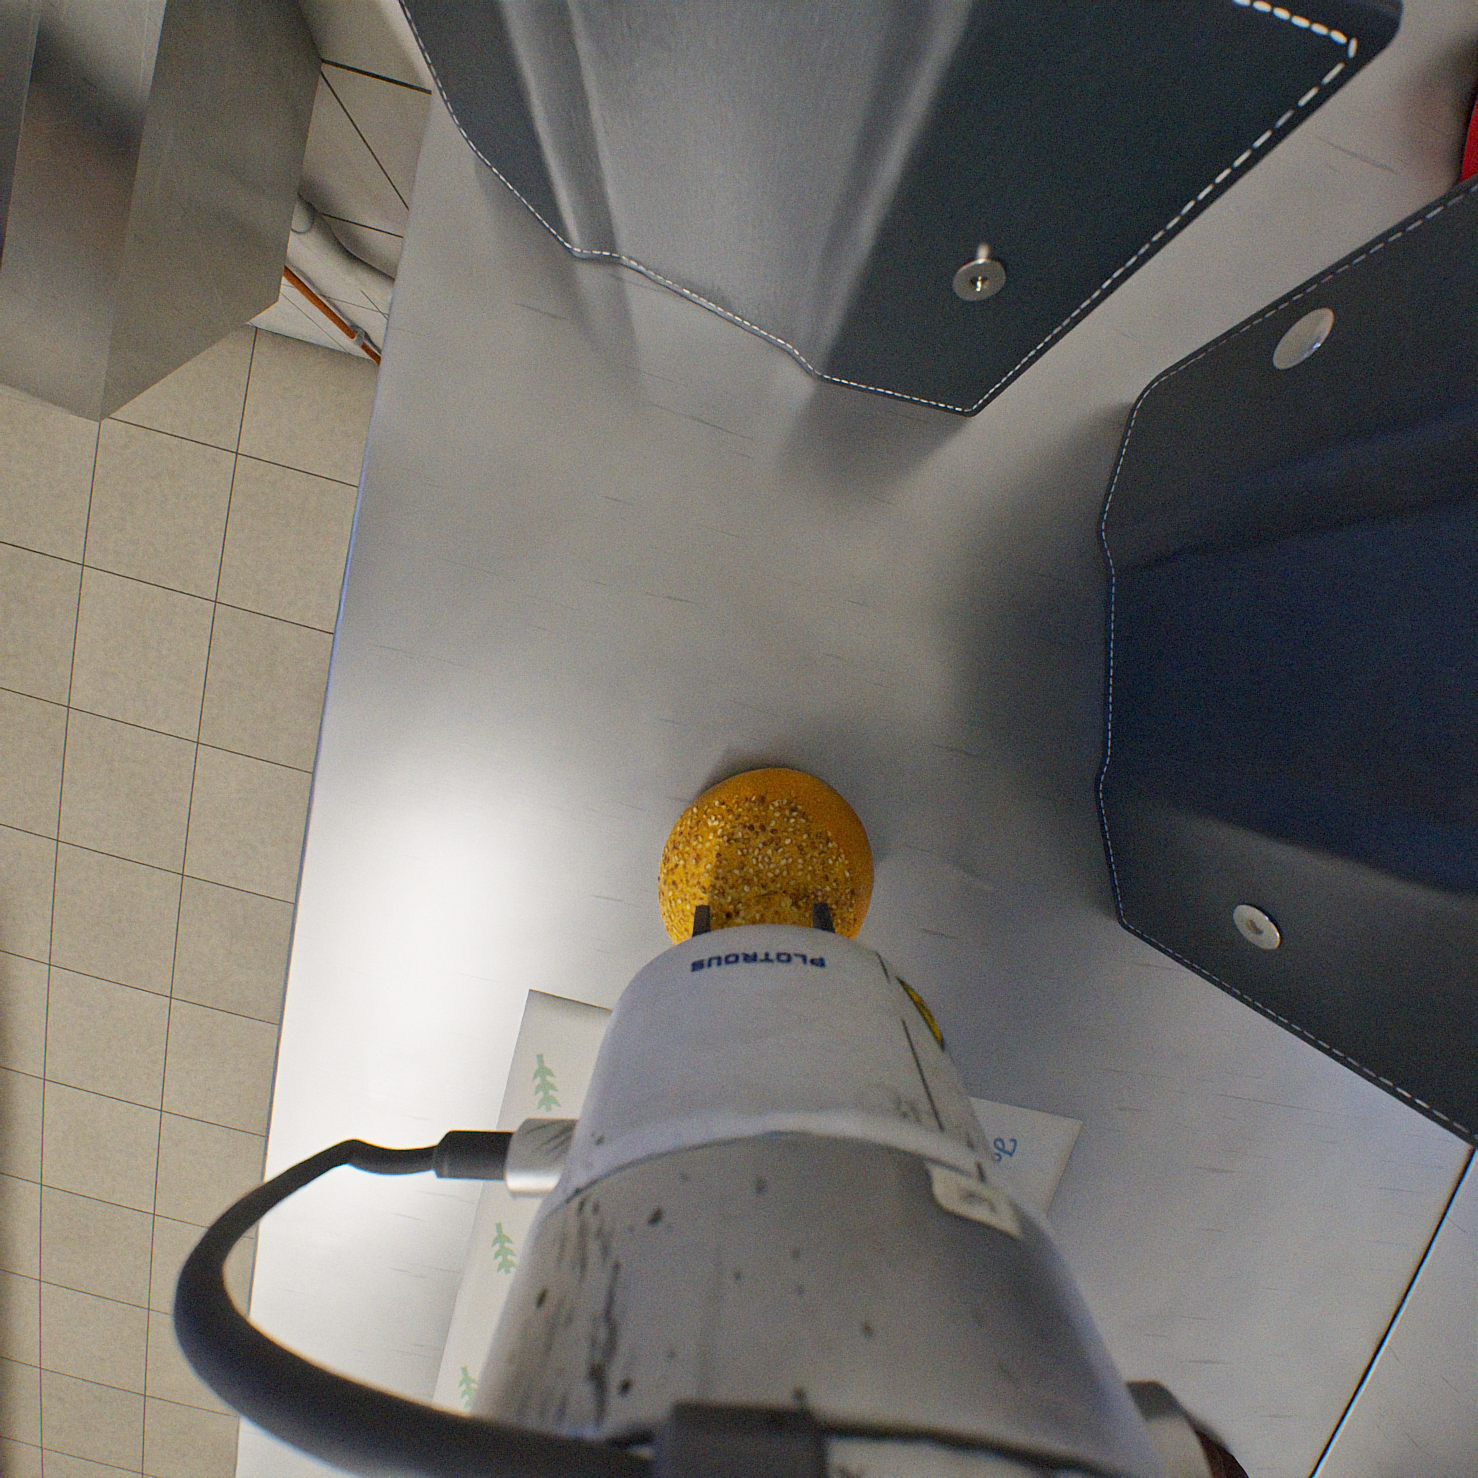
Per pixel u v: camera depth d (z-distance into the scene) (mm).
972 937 185
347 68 403
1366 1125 205
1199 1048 195
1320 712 113
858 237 109
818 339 145
